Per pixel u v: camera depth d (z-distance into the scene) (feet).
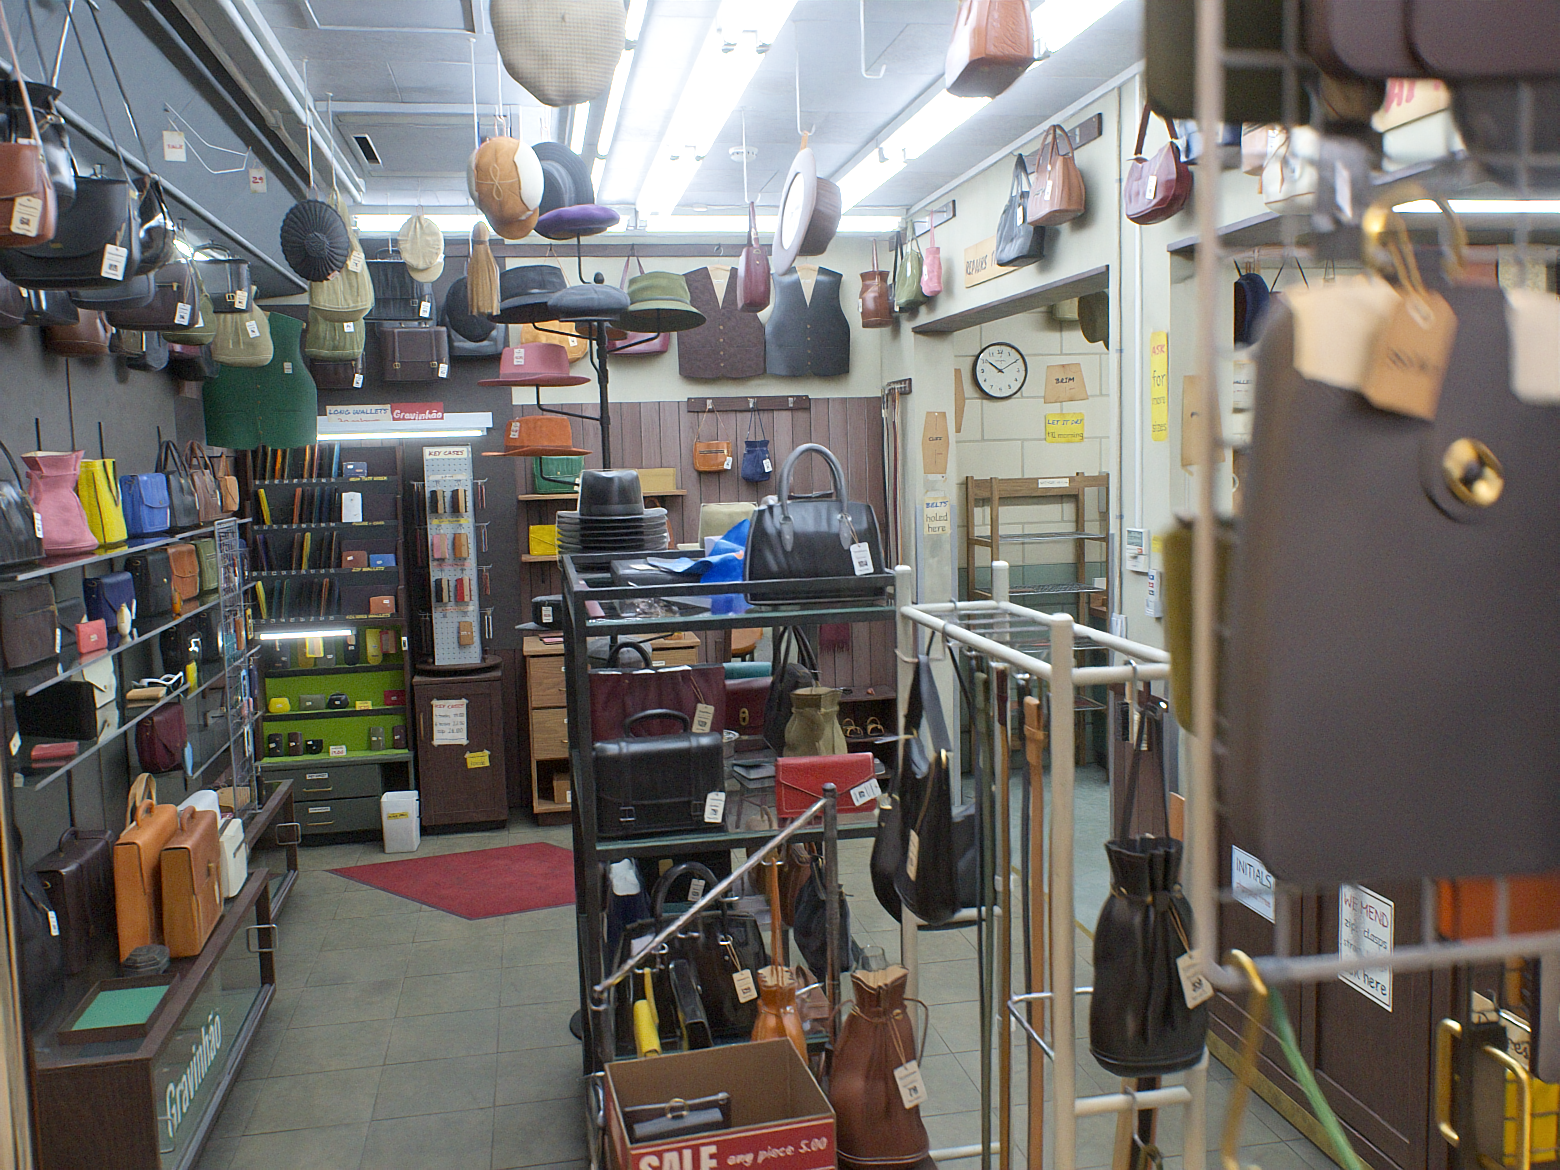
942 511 20.812
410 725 20.399
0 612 10.022
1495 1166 3.028
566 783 20.939
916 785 5.655
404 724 20.638
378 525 20.450
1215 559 1.294
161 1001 10.344
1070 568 23.422
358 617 19.861
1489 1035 3.043
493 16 7.376
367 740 20.557
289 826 17.769
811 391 22.250
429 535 20.323
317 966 15.362
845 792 8.450
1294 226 10.938
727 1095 5.933
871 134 15.246
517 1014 13.894
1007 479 21.612
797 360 21.823
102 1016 10.280
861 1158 5.799
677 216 19.493
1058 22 10.886
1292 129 1.274
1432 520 1.126
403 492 20.822
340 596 20.116
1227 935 12.235
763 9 10.348
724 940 8.385
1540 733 1.176
